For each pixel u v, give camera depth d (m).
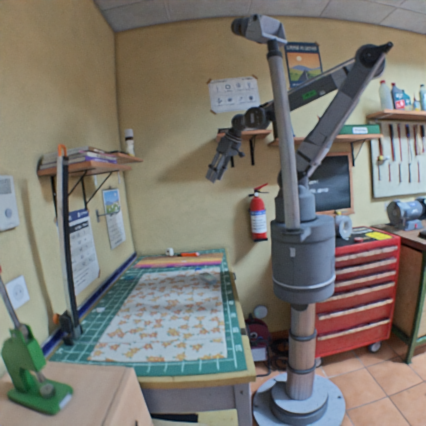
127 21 1.526
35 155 0.795
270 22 0.779
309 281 0.970
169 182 1.805
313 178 1.809
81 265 1.067
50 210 0.876
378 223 1.872
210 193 1.820
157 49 1.672
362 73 0.786
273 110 1.079
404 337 1.392
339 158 1.792
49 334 0.745
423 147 1.753
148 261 1.671
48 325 0.752
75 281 0.993
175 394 0.609
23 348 0.381
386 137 1.741
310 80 1.007
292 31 1.664
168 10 1.488
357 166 1.810
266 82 1.720
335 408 1.121
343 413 1.071
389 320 1.426
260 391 1.374
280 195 1.056
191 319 0.894
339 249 1.384
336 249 1.384
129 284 1.288
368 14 1.510
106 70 1.507
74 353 0.692
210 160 1.790
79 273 1.038
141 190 1.808
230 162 1.794
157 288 1.210
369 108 1.750
